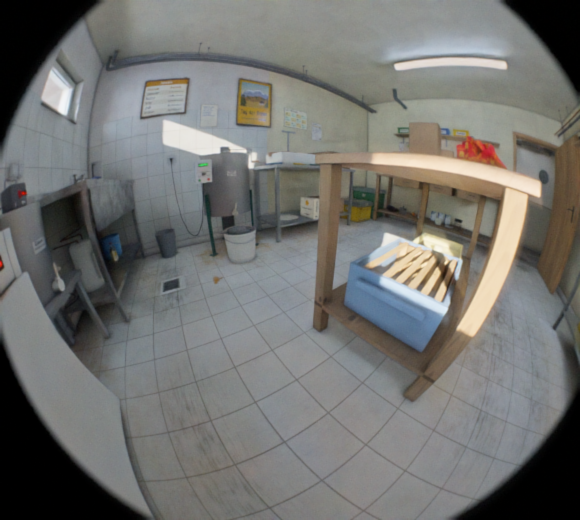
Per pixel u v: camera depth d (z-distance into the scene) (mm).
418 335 505
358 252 1848
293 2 575
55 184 381
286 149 2395
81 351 361
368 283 655
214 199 1541
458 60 736
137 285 1106
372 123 3184
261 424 418
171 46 800
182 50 955
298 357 731
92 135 770
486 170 218
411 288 530
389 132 2960
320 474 233
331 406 496
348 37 1070
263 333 864
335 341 819
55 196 279
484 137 1523
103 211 644
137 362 518
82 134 609
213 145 1786
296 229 2574
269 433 386
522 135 890
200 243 2034
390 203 3424
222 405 467
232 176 1520
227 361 675
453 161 276
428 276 844
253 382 592
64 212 543
